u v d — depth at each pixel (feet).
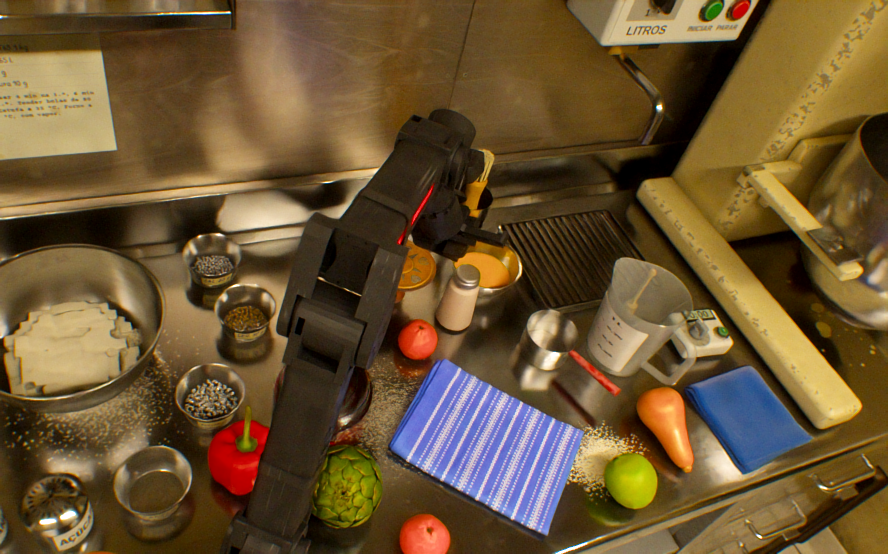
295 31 3.099
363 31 3.227
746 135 4.071
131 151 3.242
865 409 3.881
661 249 4.420
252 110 3.320
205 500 2.857
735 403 3.702
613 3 3.202
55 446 2.881
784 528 4.741
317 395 2.082
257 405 3.178
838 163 3.636
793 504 4.839
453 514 3.024
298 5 3.014
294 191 3.698
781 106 3.833
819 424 3.668
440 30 3.380
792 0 3.675
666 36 3.440
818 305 4.367
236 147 3.444
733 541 5.082
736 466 3.469
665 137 4.650
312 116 3.474
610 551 4.412
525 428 3.328
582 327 3.866
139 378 3.151
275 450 2.180
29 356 3.014
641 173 4.743
